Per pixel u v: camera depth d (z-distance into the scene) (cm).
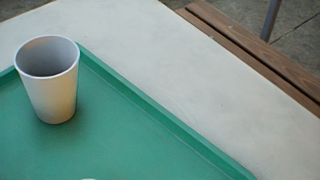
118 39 63.6
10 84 53.9
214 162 47.0
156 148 48.9
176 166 47.2
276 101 56.5
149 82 57.3
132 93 53.1
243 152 49.8
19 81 54.7
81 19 66.7
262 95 57.2
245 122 53.3
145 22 67.3
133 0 71.8
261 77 59.8
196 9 120.8
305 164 49.0
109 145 48.7
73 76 45.8
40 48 48.6
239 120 53.5
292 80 101.7
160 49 62.6
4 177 44.2
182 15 118.0
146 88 56.5
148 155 48.1
